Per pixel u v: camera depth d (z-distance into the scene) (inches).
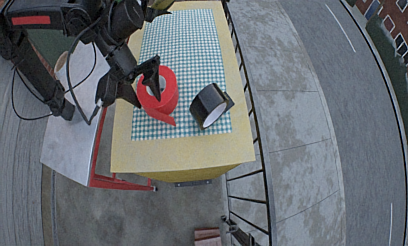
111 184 19.70
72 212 39.89
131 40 19.81
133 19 8.15
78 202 41.79
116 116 15.85
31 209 28.64
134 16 8.29
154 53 18.89
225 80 18.01
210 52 19.22
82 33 6.49
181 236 42.59
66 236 35.59
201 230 41.50
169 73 15.24
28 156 33.22
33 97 38.07
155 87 12.52
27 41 5.35
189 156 14.95
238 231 31.41
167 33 20.25
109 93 8.86
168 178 29.33
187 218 44.67
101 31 8.06
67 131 15.39
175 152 15.00
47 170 43.15
